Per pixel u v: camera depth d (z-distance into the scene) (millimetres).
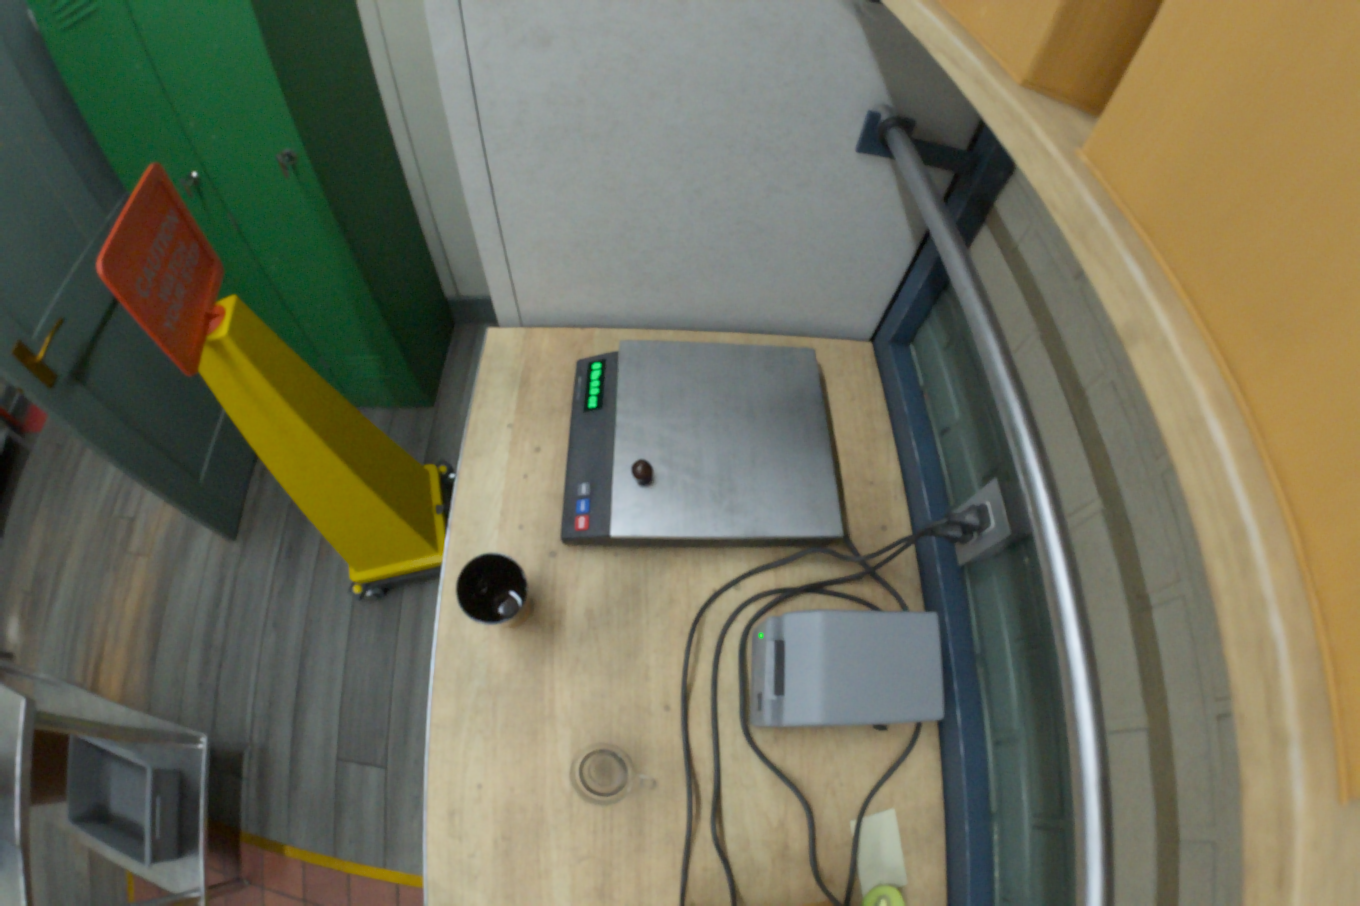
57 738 801
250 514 1561
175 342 575
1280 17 63
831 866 548
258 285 1187
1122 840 333
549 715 614
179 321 587
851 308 887
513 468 760
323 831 1149
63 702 925
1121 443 420
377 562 1370
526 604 609
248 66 670
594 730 611
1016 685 555
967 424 701
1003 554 607
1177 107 115
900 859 552
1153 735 338
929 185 461
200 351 638
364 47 984
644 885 527
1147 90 125
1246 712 87
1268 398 103
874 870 545
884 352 879
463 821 540
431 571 1469
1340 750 64
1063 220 170
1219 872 220
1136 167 142
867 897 509
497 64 500
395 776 1265
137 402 1053
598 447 735
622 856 542
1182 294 132
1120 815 346
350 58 940
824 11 454
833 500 701
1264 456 105
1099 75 182
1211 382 117
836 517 690
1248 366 110
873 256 780
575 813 562
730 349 800
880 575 731
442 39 462
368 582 1420
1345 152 60
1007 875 481
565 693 629
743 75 530
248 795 1148
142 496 1524
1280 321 96
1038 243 528
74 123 633
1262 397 106
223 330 667
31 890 311
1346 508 76
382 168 1231
